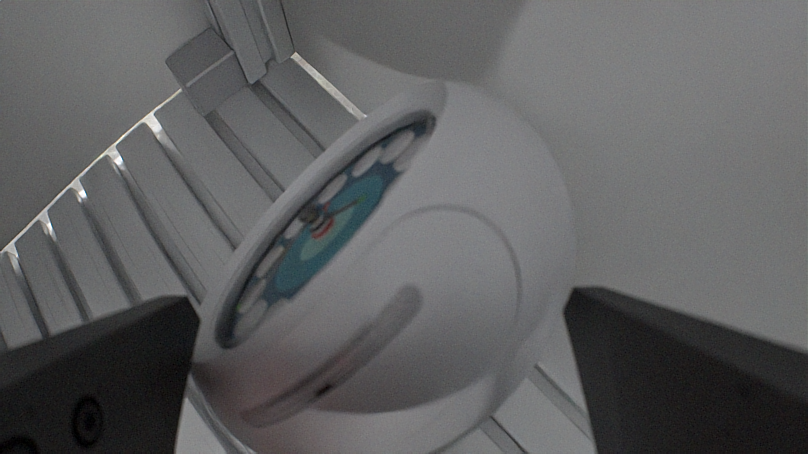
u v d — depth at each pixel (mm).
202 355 99
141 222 277
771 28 73
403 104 135
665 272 160
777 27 72
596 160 153
